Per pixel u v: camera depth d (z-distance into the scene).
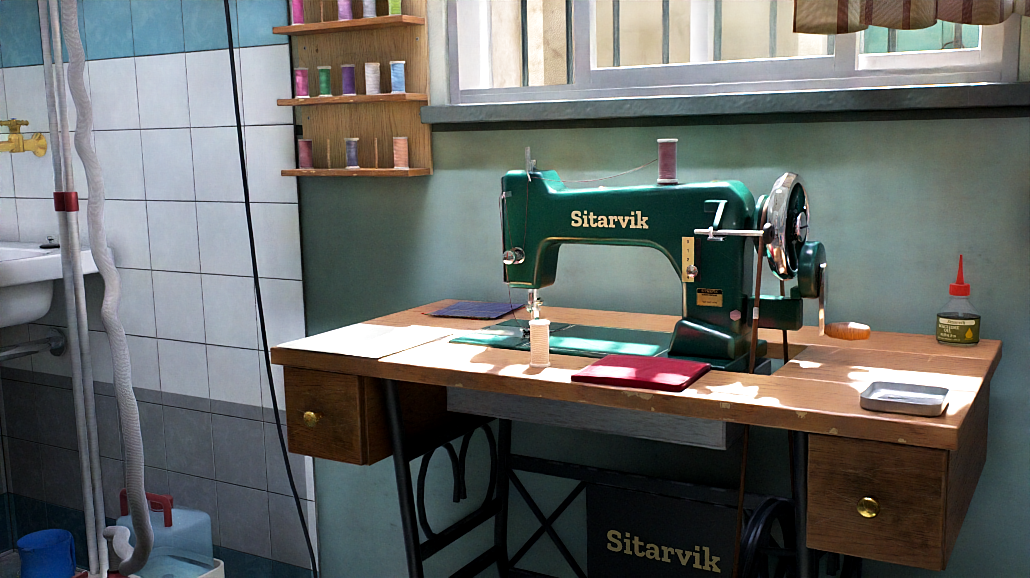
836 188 1.472
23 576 2.218
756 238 1.256
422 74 1.796
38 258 2.101
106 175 2.258
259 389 2.114
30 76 2.341
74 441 2.456
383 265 1.911
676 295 1.622
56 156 1.830
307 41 1.916
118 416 2.361
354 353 1.370
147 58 2.139
